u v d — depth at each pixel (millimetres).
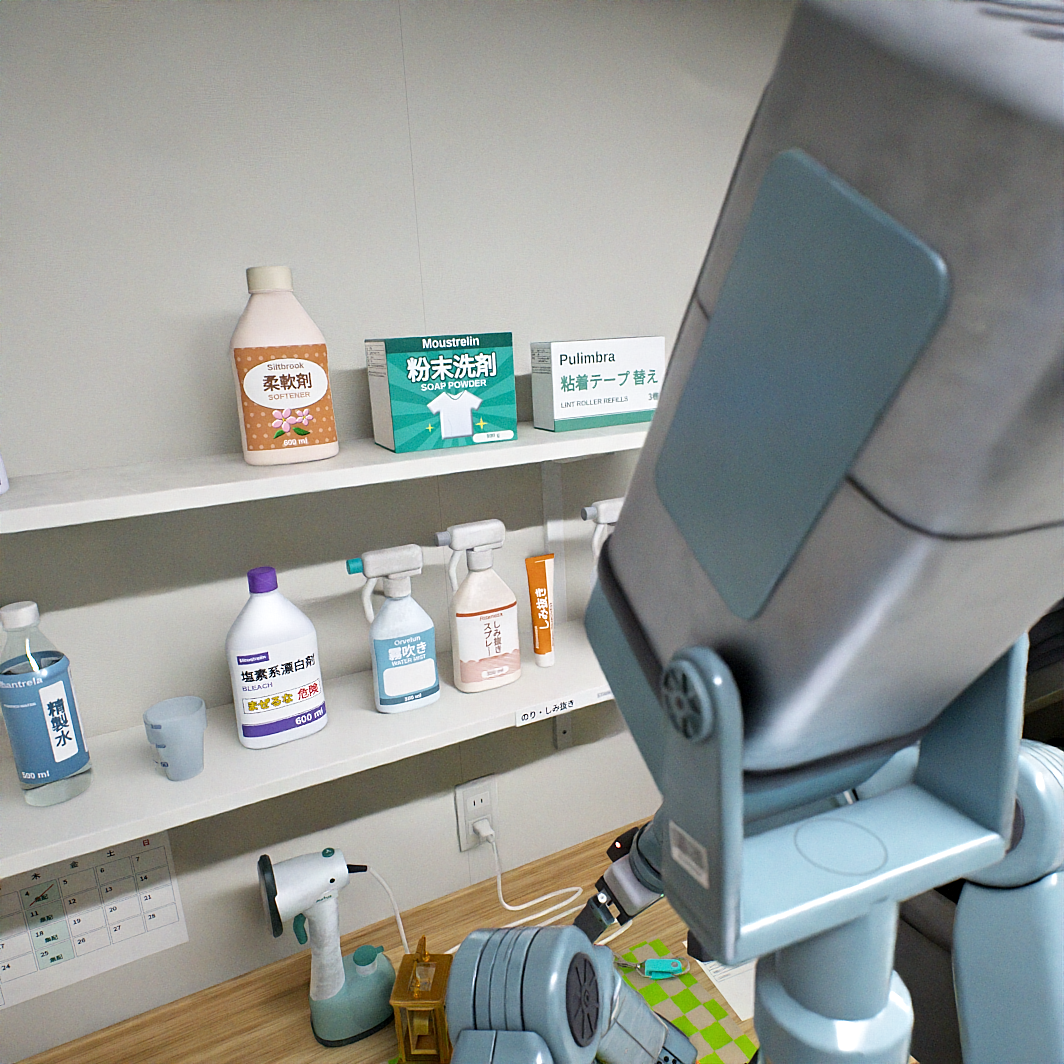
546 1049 497
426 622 927
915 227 155
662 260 1159
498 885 1162
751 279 202
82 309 835
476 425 881
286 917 937
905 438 166
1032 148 131
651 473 269
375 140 937
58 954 961
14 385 822
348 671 1064
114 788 804
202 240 874
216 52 843
